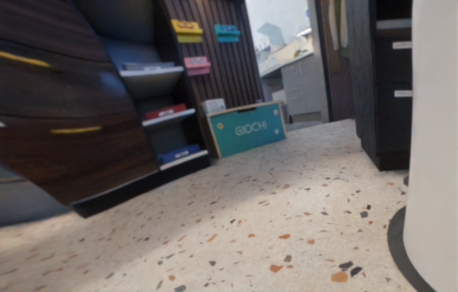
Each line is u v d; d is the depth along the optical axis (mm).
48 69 549
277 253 342
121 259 388
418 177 208
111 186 736
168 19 684
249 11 3128
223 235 419
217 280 302
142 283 309
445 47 118
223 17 1178
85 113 611
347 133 1398
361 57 530
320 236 368
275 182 667
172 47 783
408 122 481
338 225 391
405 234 280
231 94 1461
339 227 384
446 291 196
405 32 381
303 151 1041
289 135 1767
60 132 569
